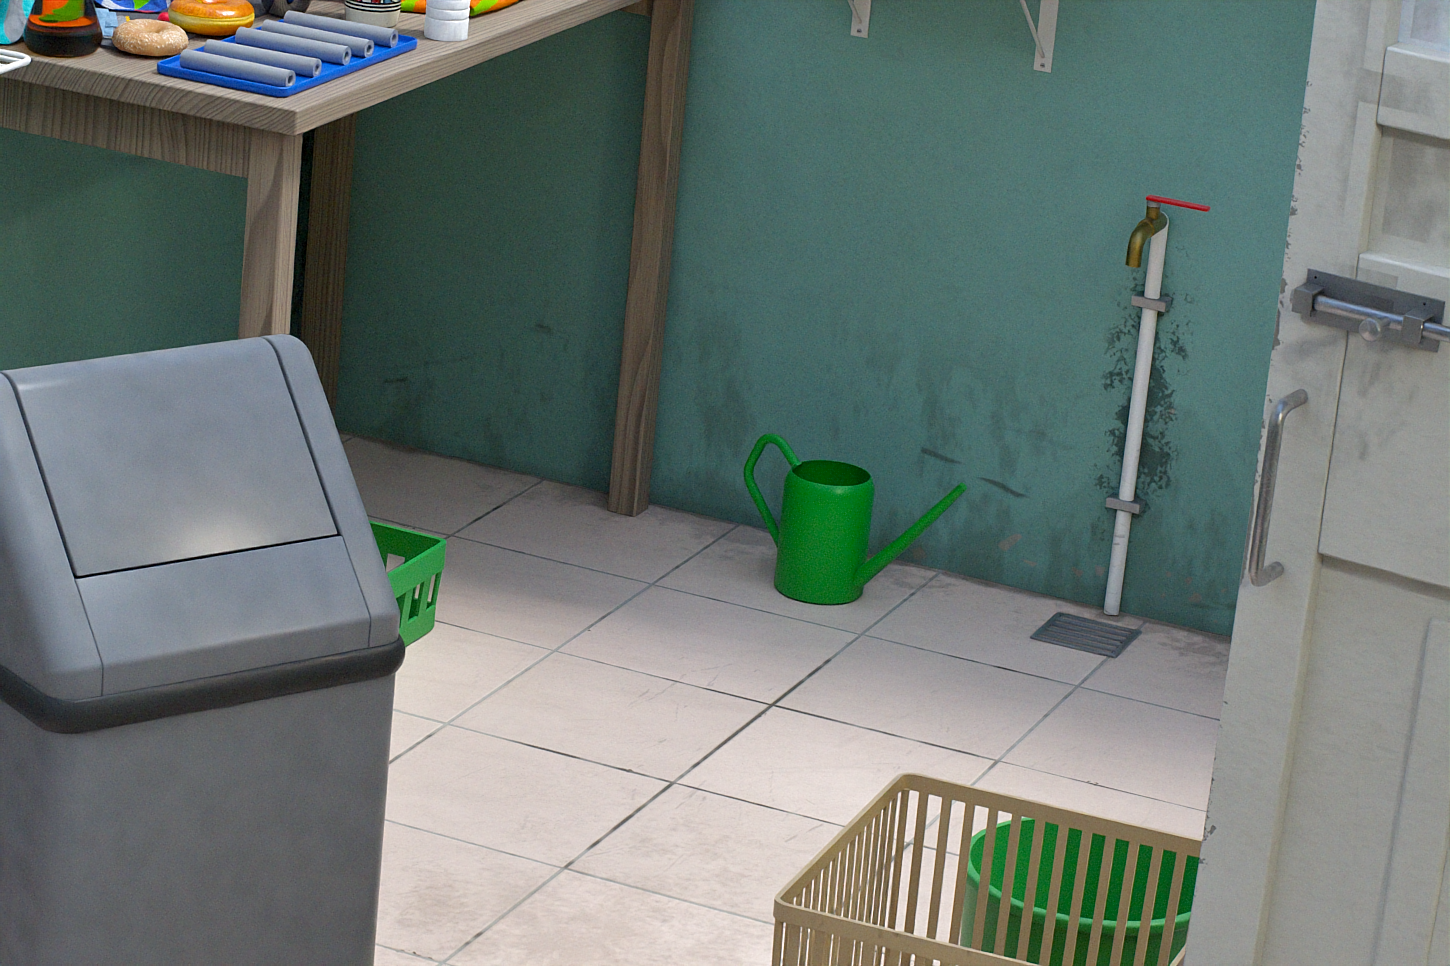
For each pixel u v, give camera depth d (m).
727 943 4.624
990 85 5.627
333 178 6.023
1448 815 3.239
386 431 6.167
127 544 3.565
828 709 5.302
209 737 3.590
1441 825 3.243
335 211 6.034
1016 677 5.454
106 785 3.540
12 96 4.924
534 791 4.987
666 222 5.820
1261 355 5.542
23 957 3.588
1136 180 5.565
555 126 5.931
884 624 5.604
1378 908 3.294
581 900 4.704
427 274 6.076
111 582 3.542
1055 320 5.662
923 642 5.551
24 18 4.970
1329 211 3.181
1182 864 3.827
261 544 3.632
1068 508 5.716
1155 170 5.550
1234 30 5.456
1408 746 3.252
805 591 5.652
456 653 5.390
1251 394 5.561
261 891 3.671
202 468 3.635
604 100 5.887
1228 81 5.476
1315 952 3.333
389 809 4.904
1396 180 3.164
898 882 3.942
